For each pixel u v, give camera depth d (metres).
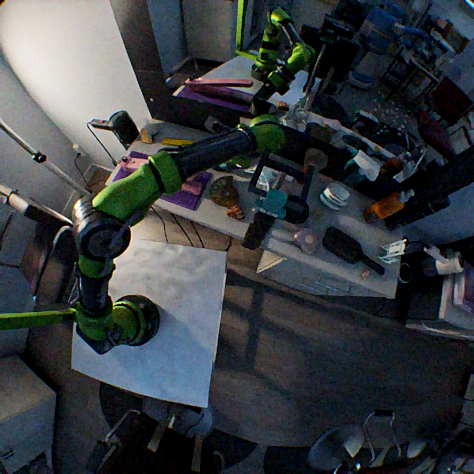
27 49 0.296
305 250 0.525
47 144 0.931
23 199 0.574
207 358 0.564
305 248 0.524
